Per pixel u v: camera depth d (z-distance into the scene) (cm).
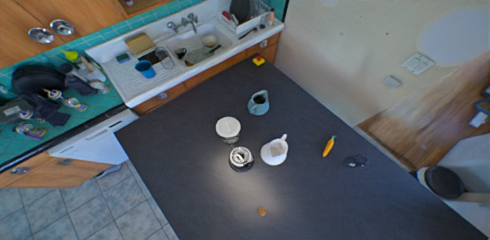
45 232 177.0
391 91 128.5
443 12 84.7
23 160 118.9
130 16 112.2
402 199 105.4
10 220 181.7
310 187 108.7
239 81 142.3
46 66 126.4
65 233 176.4
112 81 141.1
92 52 139.3
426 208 103.3
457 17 82.3
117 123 137.1
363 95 149.4
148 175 112.7
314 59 166.9
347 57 139.0
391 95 130.4
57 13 91.1
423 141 211.8
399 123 221.8
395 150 207.7
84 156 147.3
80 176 174.8
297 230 99.4
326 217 101.9
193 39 175.4
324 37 143.8
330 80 167.7
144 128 126.2
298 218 101.9
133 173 199.9
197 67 146.3
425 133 216.0
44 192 192.5
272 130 124.5
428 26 91.8
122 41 145.8
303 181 110.2
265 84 140.8
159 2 116.3
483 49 82.2
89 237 174.8
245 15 158.1
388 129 218.6
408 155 205.1
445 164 184.9
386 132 217.1
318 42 151.4
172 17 153.9
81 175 174.4
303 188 108.5
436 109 229.4
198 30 171.4
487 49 81.3
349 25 122.6
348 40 129.8
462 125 219.8
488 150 160.5
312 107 131.8
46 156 130.0
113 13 104.9
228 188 109.0
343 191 107.6
